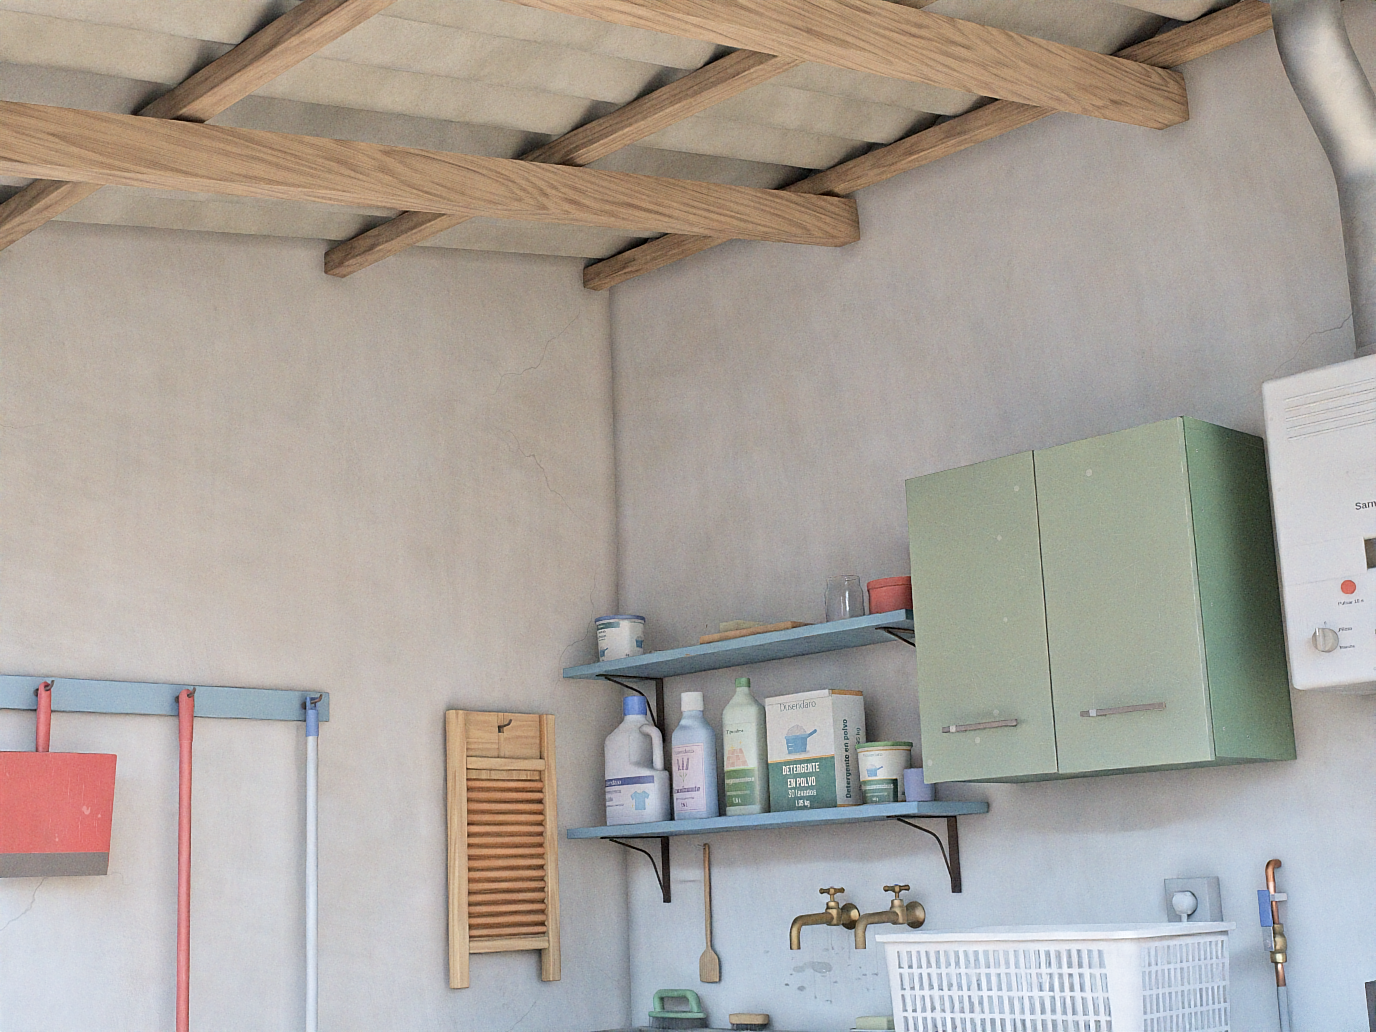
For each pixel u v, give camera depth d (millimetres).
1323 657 2835
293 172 2923
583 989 4086
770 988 3876
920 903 3616
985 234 3688
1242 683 2997
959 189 3750
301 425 3819
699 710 3960
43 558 3373
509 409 4227
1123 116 3280
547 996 4012
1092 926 3140
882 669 3753
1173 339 3346
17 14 2572
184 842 3407
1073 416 3485
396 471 3970
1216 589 2990
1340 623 2822
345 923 3688
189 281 3690
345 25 2546
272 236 3850
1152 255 3399
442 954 3839
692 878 4080
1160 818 3255
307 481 3806
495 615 4094
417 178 3101
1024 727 3149
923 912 3603
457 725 3902
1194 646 2931
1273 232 3224
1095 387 3456
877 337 3865
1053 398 3523
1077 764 3064
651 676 4179
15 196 3214
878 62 2757
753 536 4063
